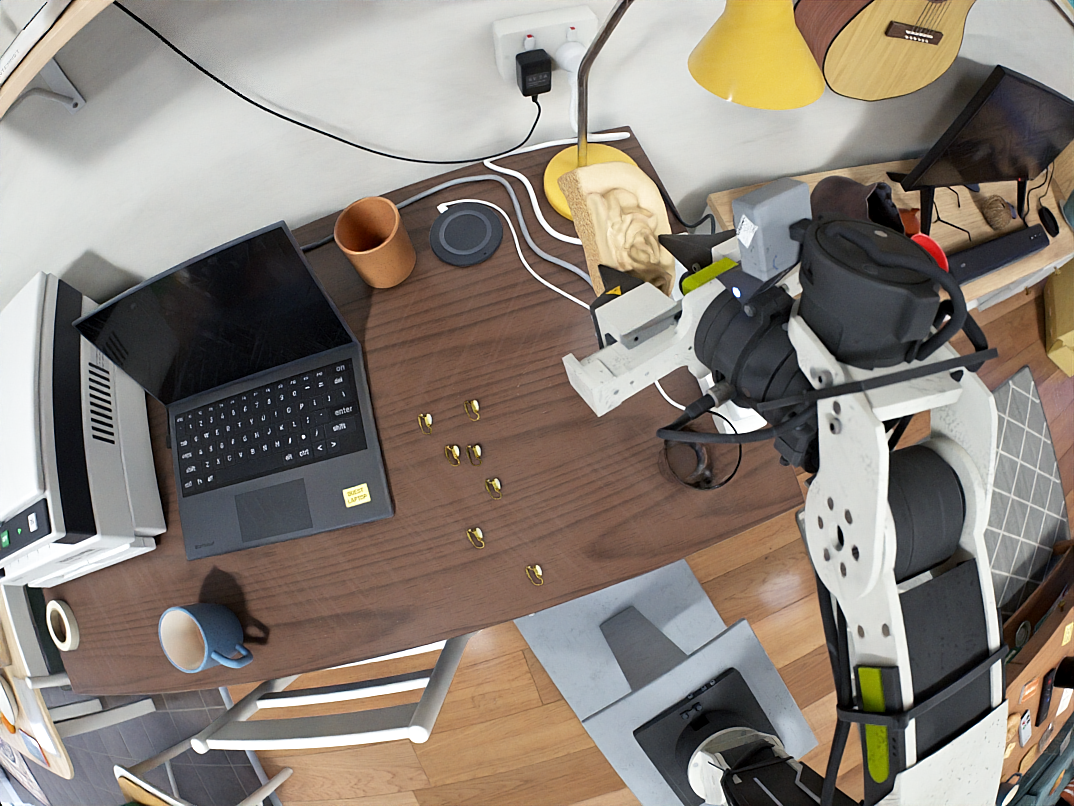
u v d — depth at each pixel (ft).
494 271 2.125
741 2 0.963
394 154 2.095
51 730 1.468
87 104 1.010
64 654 1.666
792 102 1.116
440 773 3.728
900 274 0.538
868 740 0.497
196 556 1.806
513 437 1.967
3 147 0.791
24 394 1.175
